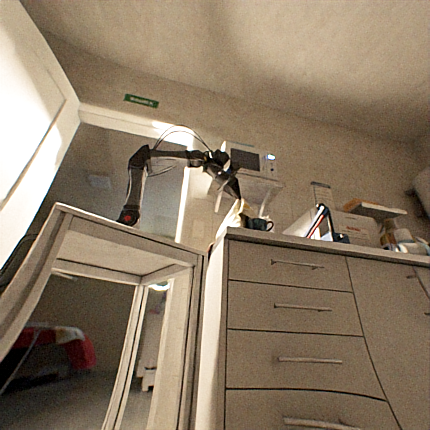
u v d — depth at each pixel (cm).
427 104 221.3
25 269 44.5
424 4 171.1
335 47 178.9
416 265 97.6
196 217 147.0
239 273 75.5
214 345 69.5
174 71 196.0
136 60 190.2
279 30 169.8
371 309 82.3
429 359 79.5
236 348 65.2
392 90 207.4
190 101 195.8
